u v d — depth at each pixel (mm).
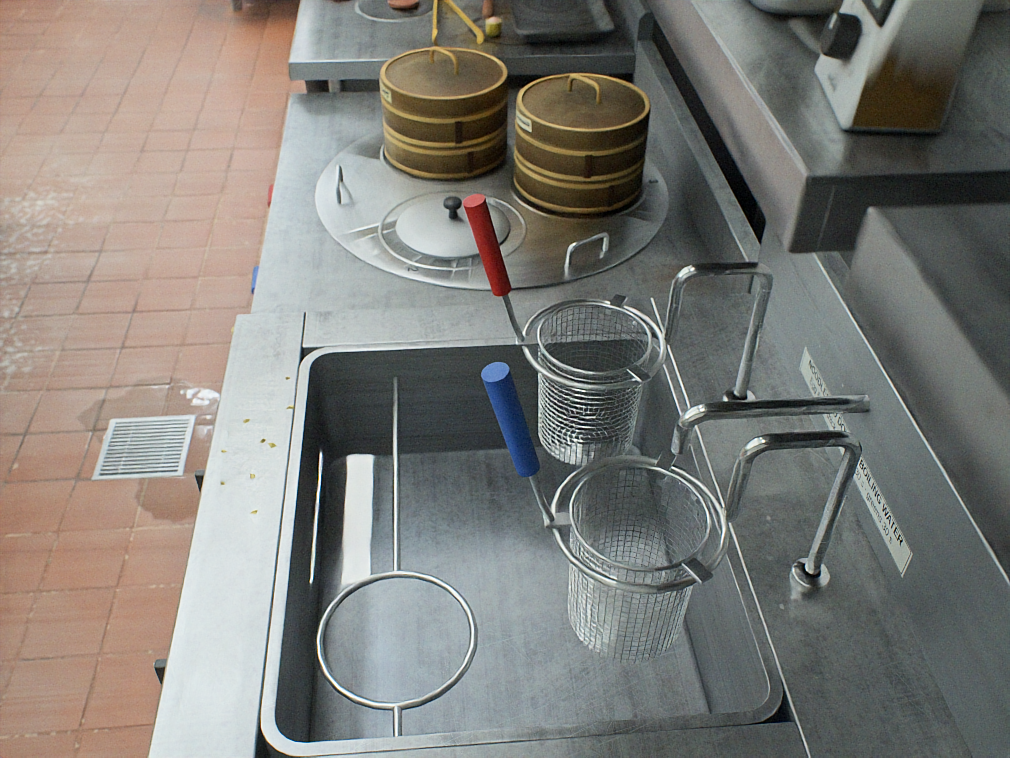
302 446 1060
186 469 2207
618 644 876
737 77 502
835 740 799
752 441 794
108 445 2264
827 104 473
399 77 1566
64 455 2237
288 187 1594
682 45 602
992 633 751
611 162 1473
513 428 746
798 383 1124
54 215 3031
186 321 2627
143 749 1695
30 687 1783
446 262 1426
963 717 798
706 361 1171
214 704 818
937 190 429
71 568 1991
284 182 1607
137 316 2641
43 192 3138
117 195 3130
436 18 1975
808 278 1080
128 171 3249
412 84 1544
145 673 1808
